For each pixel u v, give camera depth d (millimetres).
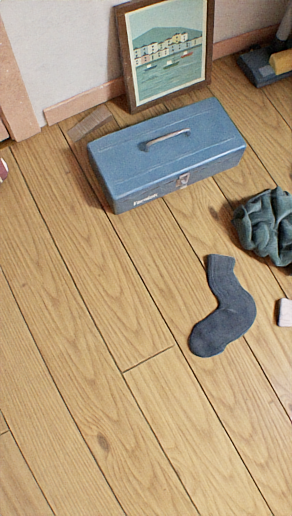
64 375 947
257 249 1000
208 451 911
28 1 723
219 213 1070
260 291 1018
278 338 987
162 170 982
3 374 942
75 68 977
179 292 1010
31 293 997
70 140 1114
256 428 928
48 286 1003
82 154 1103
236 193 1087
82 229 1045
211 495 882
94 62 991
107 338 975
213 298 1009
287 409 941
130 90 1055
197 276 1022
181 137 1009
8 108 961
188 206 1072
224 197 1084
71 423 918
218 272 1011
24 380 940
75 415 923
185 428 924
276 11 1120
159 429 922
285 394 951
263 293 1017
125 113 1144
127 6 837
